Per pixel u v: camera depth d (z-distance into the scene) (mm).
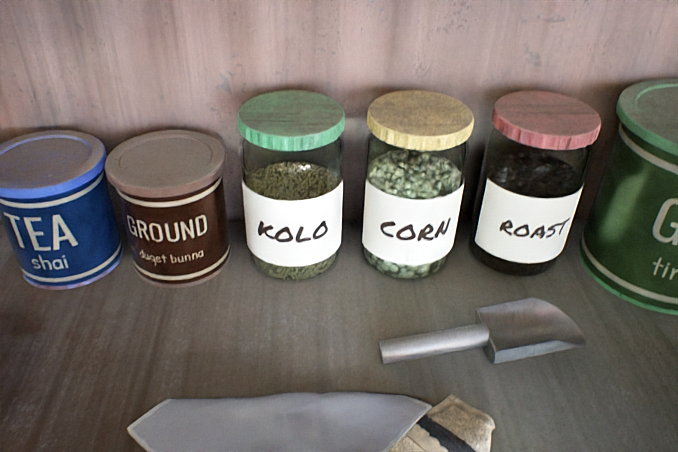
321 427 470
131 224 571
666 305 589
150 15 562
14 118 618
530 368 533
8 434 467
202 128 632
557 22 583
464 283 622
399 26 578
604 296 611
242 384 511
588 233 639
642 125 529
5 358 527
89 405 490
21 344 540
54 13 560
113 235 616
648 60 614
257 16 563
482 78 611
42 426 473
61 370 518
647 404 505
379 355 541
